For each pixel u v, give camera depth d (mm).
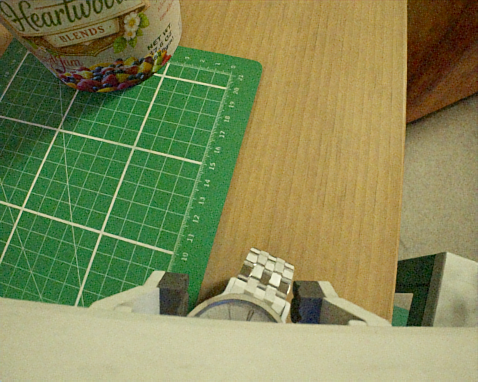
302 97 185
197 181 166
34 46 143
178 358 63
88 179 167
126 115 178
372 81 188
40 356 59
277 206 165
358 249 158
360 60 193
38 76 188
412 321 265
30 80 187
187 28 201
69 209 162
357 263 156
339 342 71
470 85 987
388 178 170
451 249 994
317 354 67
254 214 164
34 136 175
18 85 186
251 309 109
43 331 67
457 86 929
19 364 56
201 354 65
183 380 57
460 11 666
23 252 155
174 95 182
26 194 165
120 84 178
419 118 1139
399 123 180
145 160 170
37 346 62
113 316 76
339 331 76
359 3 208
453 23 676
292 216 164
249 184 169
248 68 187
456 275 245
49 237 158
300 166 172
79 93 183
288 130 178
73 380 54
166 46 177
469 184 1061
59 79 182
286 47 196
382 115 181
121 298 100
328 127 179
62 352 61
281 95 185
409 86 880
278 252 158
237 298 107
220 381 57
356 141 176
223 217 164
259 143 176
